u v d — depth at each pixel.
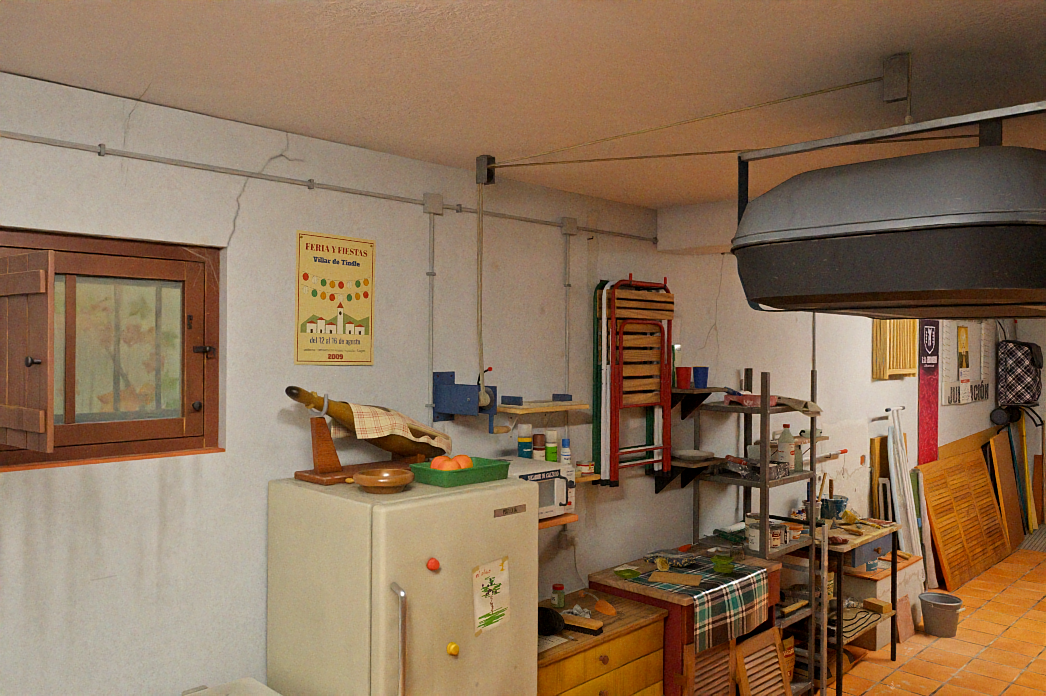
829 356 5.334
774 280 1.772
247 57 1.891
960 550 6.562
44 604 2.074
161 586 2.282
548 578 3.419
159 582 2.278
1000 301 1.637
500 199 3.206
